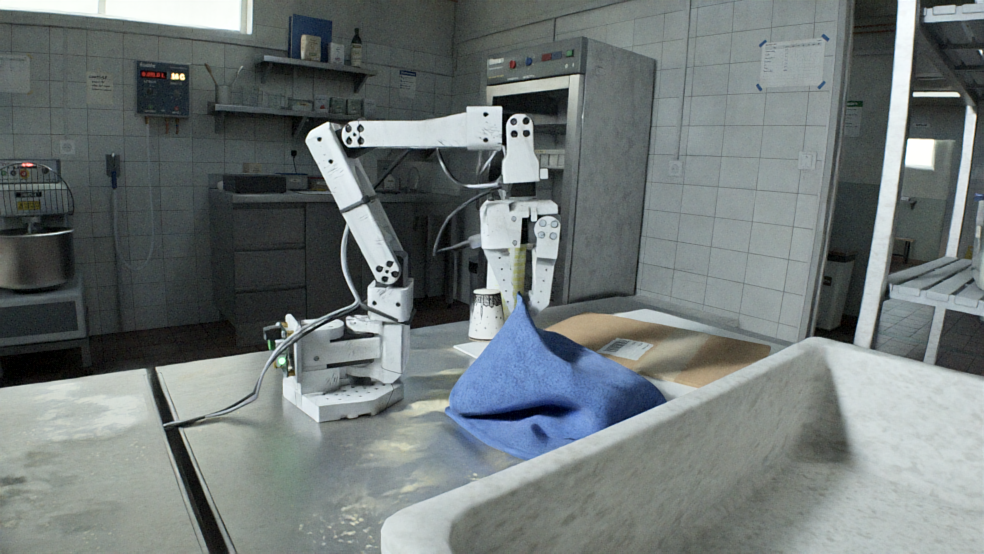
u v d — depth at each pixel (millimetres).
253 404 473
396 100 4091
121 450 375
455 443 428
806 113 2263
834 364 394
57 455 356
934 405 340
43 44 2657
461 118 434
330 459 392
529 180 440
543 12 3484
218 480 352
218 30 3228
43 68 2684
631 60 2708
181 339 3173
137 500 319
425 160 4351
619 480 242
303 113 3426
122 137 3020
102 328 3137
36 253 2286
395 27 3964
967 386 323
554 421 437
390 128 433
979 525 297
